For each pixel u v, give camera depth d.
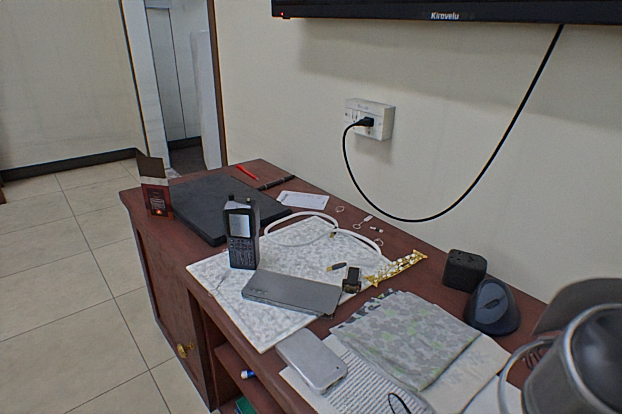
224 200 0.863
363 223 0.830
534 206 0.607
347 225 0.820
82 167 2.451
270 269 0.659
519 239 0.643
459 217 0.725
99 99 2.375
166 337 1.067
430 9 0.558
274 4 0.843
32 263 1.490
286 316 0.555
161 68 2.555
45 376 1.022
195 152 2.802
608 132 0.501
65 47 2.157
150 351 1.115
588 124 0.517
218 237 0.718
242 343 0.511
